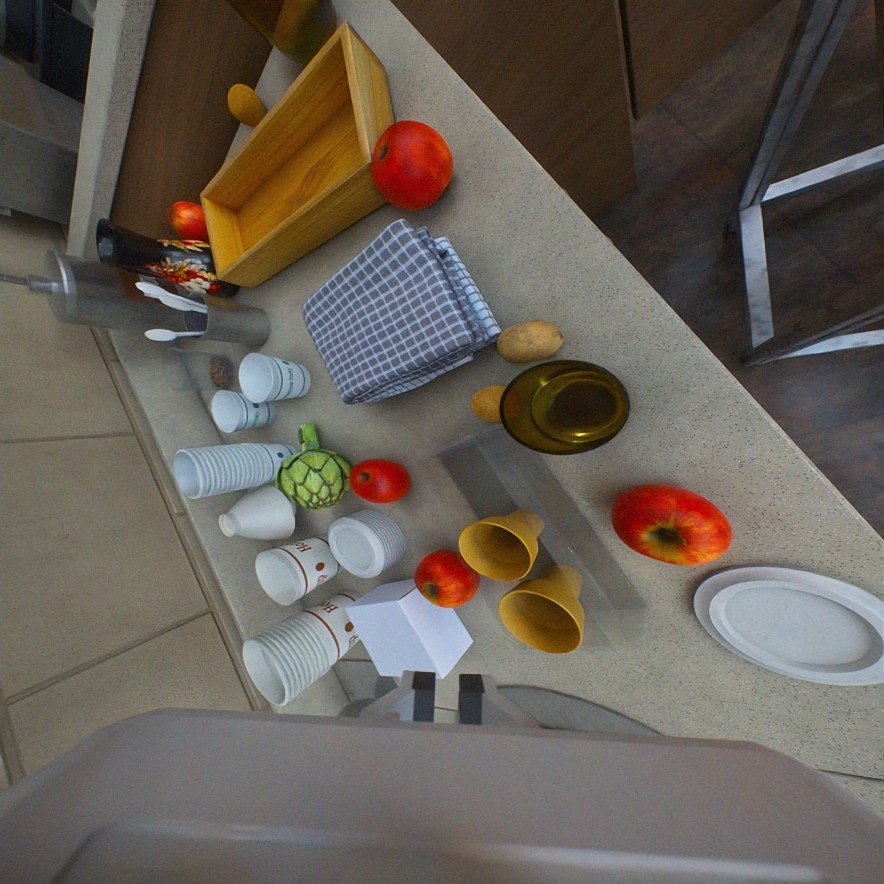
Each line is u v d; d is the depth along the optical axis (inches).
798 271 30.89
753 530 8.82
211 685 18.23
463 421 13.31
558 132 26.59
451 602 12.34
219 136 19.11
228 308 17.72
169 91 16.65
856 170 24.98
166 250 17.62
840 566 8.02
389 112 12.44
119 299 19.35
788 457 8.22
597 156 30.38
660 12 21.49
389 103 12.50
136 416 23.34
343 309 12.38
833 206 29.12
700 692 10.16
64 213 24.58
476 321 10.99
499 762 3.41
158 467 22.47
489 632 14.32
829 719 8.59
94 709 15.22
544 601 11.08
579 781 3.21
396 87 12.54
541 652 13.05
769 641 8.81
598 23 20.36
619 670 11.44
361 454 17.06
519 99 23.05
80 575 17.29
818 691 8.62
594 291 9.98
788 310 31.66
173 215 19.65
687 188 34.24
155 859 2.49
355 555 16.17
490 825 2.76
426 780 3.17
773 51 29.57
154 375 25.09
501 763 3.40
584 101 24.86
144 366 24.97
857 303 13.88
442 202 12.26
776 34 29.32
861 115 27.52
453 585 12.35
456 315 10.21
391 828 2.71
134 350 25.15
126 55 14.82
